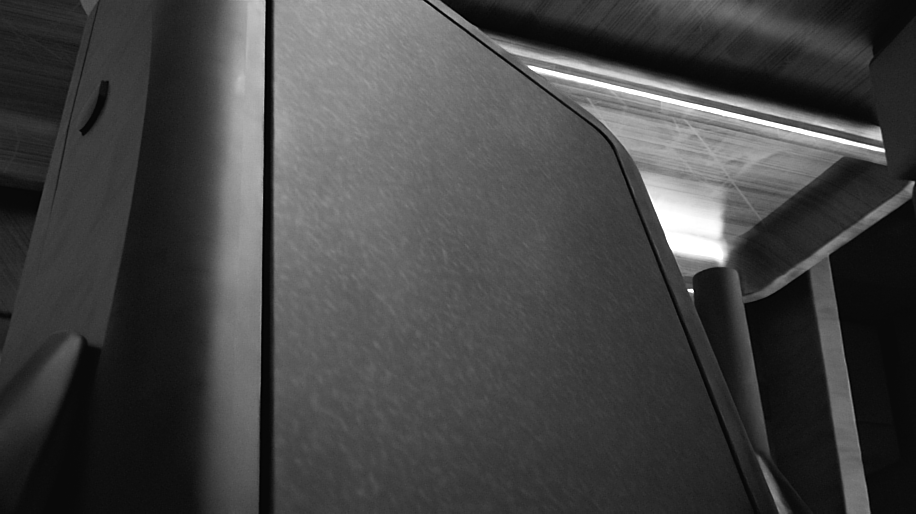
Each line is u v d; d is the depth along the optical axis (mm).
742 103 436
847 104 460
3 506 61
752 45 426
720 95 434
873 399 3093
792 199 511
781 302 564
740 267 546
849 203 492
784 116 441
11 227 450
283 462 68
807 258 516
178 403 67
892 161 409
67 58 411
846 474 517
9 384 68
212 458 65
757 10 410
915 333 3083
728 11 410
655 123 458
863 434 3033
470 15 406
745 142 472
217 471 64
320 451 71
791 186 502
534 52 407
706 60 433
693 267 542
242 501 64
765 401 562
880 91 419
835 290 3001
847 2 408
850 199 492
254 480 65
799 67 439
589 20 411
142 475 63
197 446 65
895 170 408
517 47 405
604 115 453
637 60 431
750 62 435
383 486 73
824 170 492
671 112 418
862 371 3113
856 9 411
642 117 455
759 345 573
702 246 541
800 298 553
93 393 69
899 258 2861
